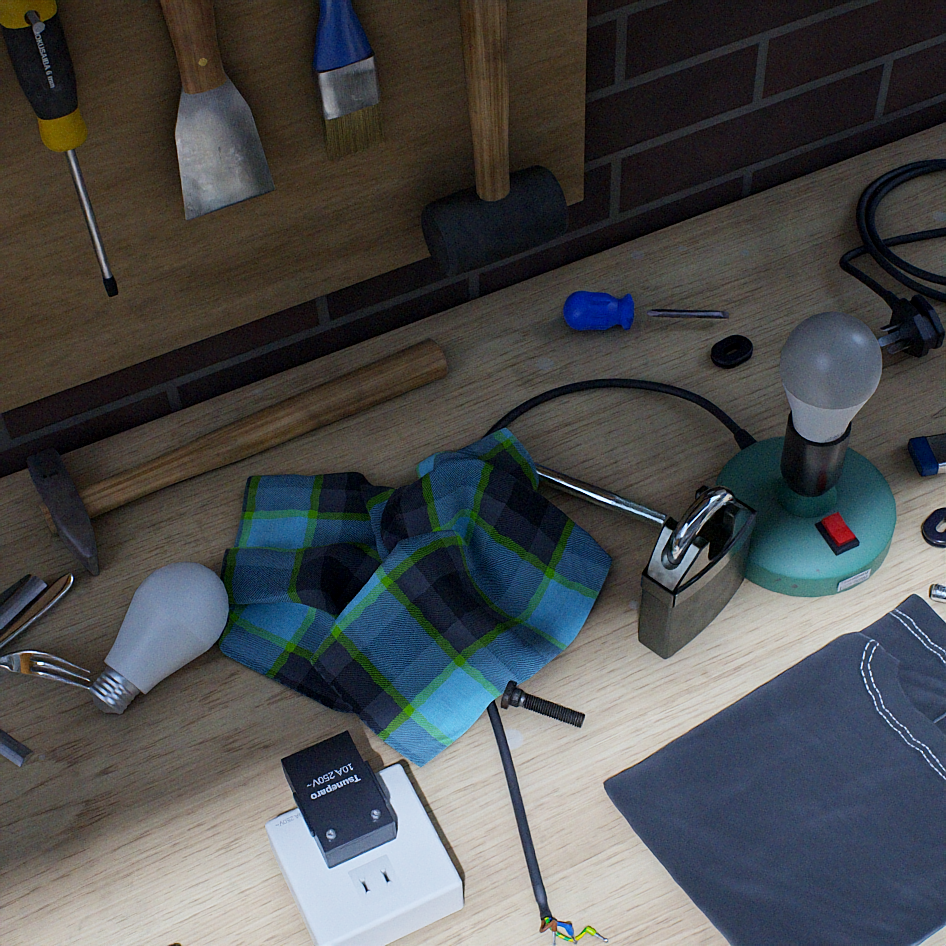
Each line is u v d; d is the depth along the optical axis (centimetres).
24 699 105.6
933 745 99.9
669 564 99.8
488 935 94.8
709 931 94.5
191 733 103.7
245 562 108.9
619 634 107.0
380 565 105.1
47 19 89.2
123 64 96.9
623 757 101.5
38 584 109.8
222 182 103.6
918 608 106.5
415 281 123.2
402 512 107.4
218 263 111.2
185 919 96.0
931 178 132.7
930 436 114.8
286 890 96.9
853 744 100.4
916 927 92.0
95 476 116.8
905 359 120.8
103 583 111.0
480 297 126.3
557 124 116.2
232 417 119.7
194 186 102.9
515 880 96.8
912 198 131.3
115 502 113.5
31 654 105.9
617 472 115.3
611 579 109.7
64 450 119.2
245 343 119.8
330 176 110.2
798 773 99.2
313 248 114.1
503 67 104.5
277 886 97.1
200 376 120.1
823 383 97.0
